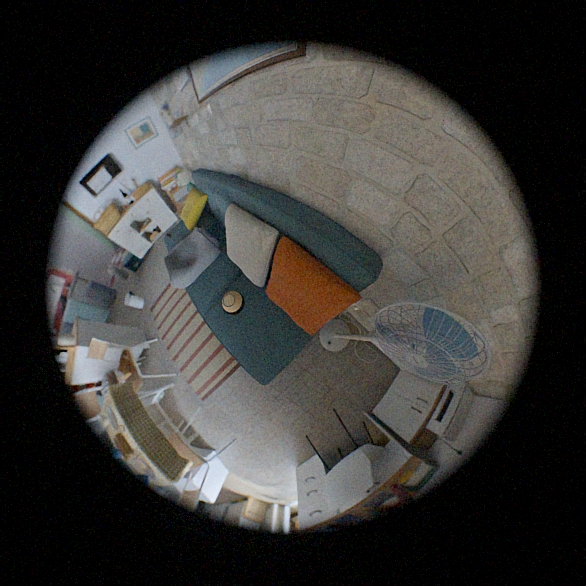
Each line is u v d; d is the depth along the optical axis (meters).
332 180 0.354
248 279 0.816
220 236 0.941
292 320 0.743
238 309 0.684
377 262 0.397
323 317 0.531
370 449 0.371
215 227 0.978
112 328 0.522
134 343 0.732
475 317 0.190
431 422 0.267
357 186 0.316
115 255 1.418
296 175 0.433
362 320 1.017
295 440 0.724
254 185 0.541
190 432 0.618
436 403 0.342
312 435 0.750
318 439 0.727
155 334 0.998
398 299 0.546
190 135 0.443
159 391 0.618
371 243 0.452
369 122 0.125
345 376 0.984
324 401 0.898
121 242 0.790
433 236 0.236
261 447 0.668
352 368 1.010
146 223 1.065
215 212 0.984
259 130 0.290
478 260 0.131
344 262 0.426
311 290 0.481
